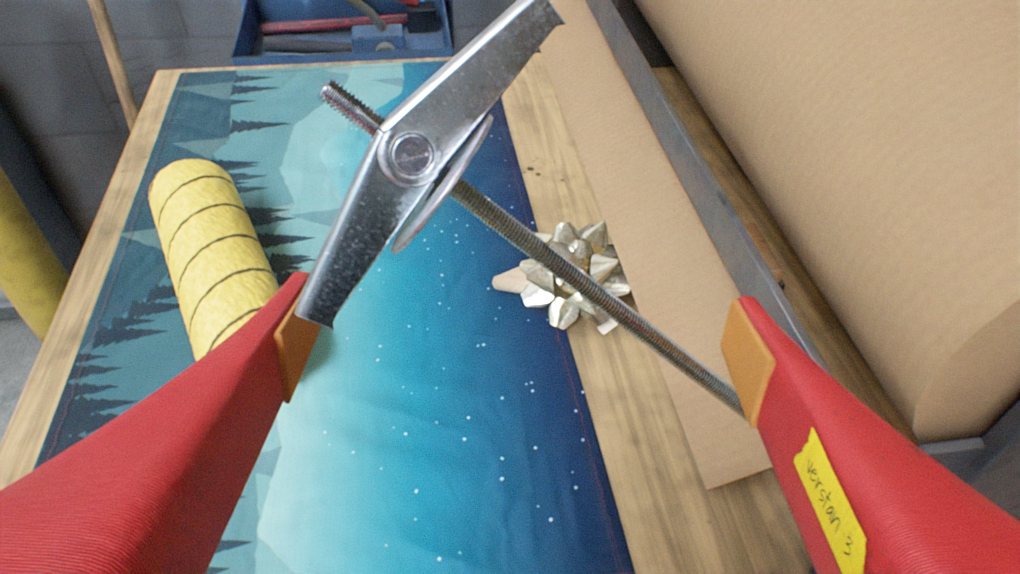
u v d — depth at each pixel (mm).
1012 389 299
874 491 82
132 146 709
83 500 73
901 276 296
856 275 326
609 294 123
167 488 77
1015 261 253
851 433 91
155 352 521
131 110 1235
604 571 414
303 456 463
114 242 607
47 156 1481
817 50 364
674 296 443
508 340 539
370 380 509
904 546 75
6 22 1272
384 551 419
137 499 74
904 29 330
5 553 66
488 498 445
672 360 129
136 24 1309
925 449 309
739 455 363
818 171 350
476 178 685
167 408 88
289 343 112
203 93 783
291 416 485
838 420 93
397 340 536
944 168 287
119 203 644
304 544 421
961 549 73
